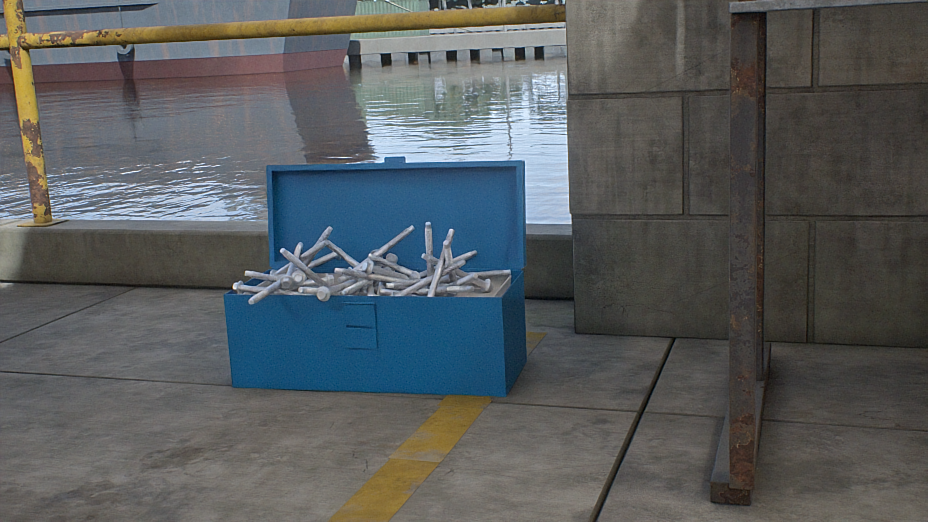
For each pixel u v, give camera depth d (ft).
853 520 4.255
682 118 6.488
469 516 4.451
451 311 5.836
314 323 6.050
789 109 6.282
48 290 9.065
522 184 6.325
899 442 4.992
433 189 6.560
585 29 6.551
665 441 5.137
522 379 6.151
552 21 7.634
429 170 6.556
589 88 6.620
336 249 6.449
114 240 8.961
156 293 8.754
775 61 6.248
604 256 6.819
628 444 5.216
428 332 5.895
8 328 7.887
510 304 5.982
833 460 4.828
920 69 6.020
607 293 6.865
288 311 6.073
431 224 6.581
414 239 6.616
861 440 5.036
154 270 8.900
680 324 6.759
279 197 6.812
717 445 5.059
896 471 4.683
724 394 5.740
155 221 9.263
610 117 6.618
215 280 8.735
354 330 5.985
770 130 6.340
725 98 6.381
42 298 8.784
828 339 6.495
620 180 6.683
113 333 7.600
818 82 6.206
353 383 6.073
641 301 6.806
